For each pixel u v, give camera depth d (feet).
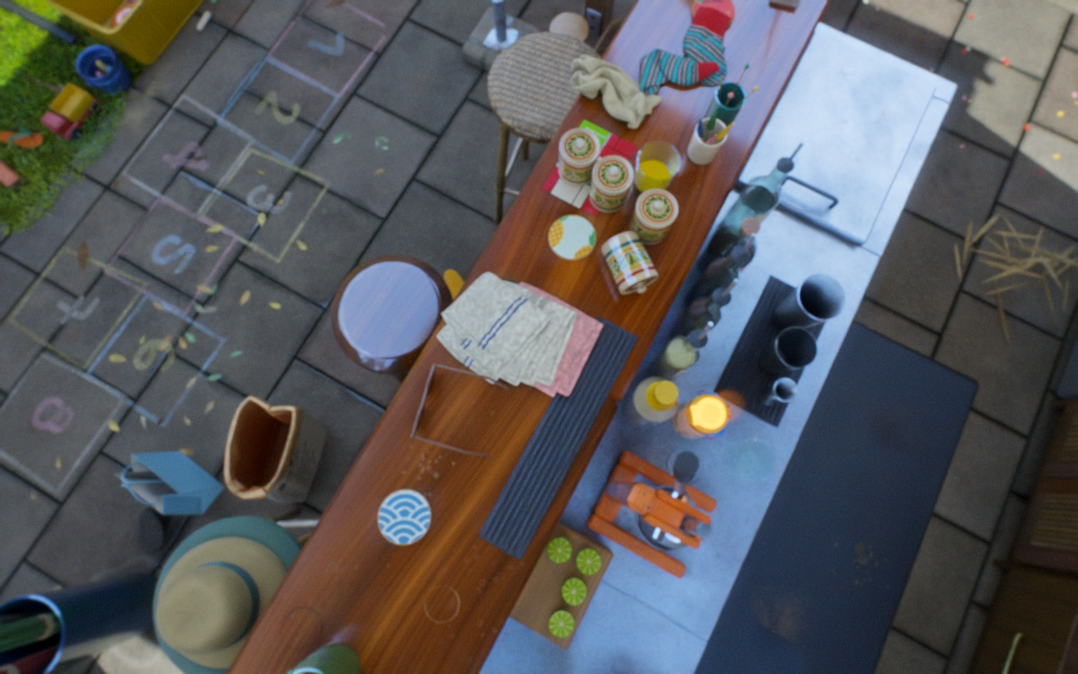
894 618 6.622
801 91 4.759
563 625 3.812
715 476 4.159
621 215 3.998
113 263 7.528
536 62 5.425
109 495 6.895
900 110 4.724
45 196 7.673
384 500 3.562
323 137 7.978
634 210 3.742
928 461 6.999
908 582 6.715
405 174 7.820
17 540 6.781
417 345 4.829
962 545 6.806
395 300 4.914
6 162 7.843
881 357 7.277
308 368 7.235
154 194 7.745
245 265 7.589
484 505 3.574
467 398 3.718
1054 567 5.905
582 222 3.967
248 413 6.280
